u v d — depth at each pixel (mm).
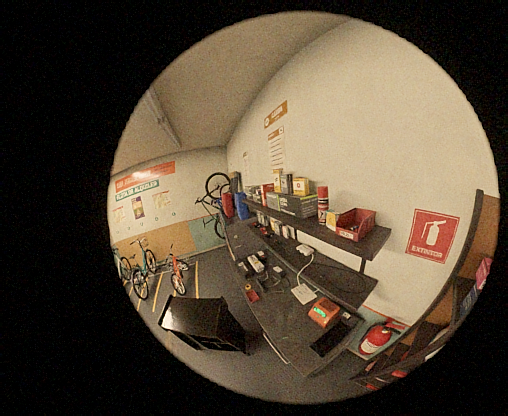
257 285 1136
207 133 1927
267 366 707
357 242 430
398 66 229
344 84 463
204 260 2746
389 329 418
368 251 370
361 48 282
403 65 209
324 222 608
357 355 783
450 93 126
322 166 739
